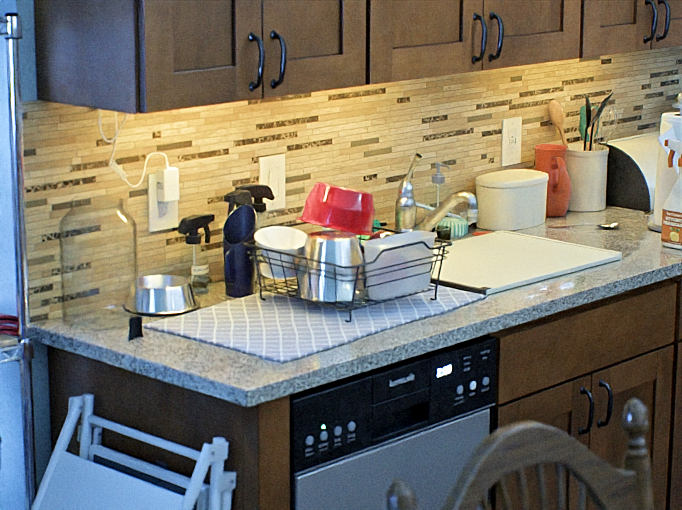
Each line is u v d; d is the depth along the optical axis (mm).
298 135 3837
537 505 3699
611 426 3870
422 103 4138
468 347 3407
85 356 3247
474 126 4301
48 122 3317
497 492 3567
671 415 4060
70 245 3406
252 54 3254
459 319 3408
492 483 2144
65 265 3404
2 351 3257
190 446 3141
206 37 3171
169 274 3615
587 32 4053
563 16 3973
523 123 4451
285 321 3376
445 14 3669
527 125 4466
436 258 3548
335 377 3099
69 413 3263
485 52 3778
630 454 2331
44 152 3321
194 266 3559
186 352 3167
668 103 4954
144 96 3077
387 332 3310
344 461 3186
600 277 3769
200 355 3147
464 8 3700
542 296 3597
